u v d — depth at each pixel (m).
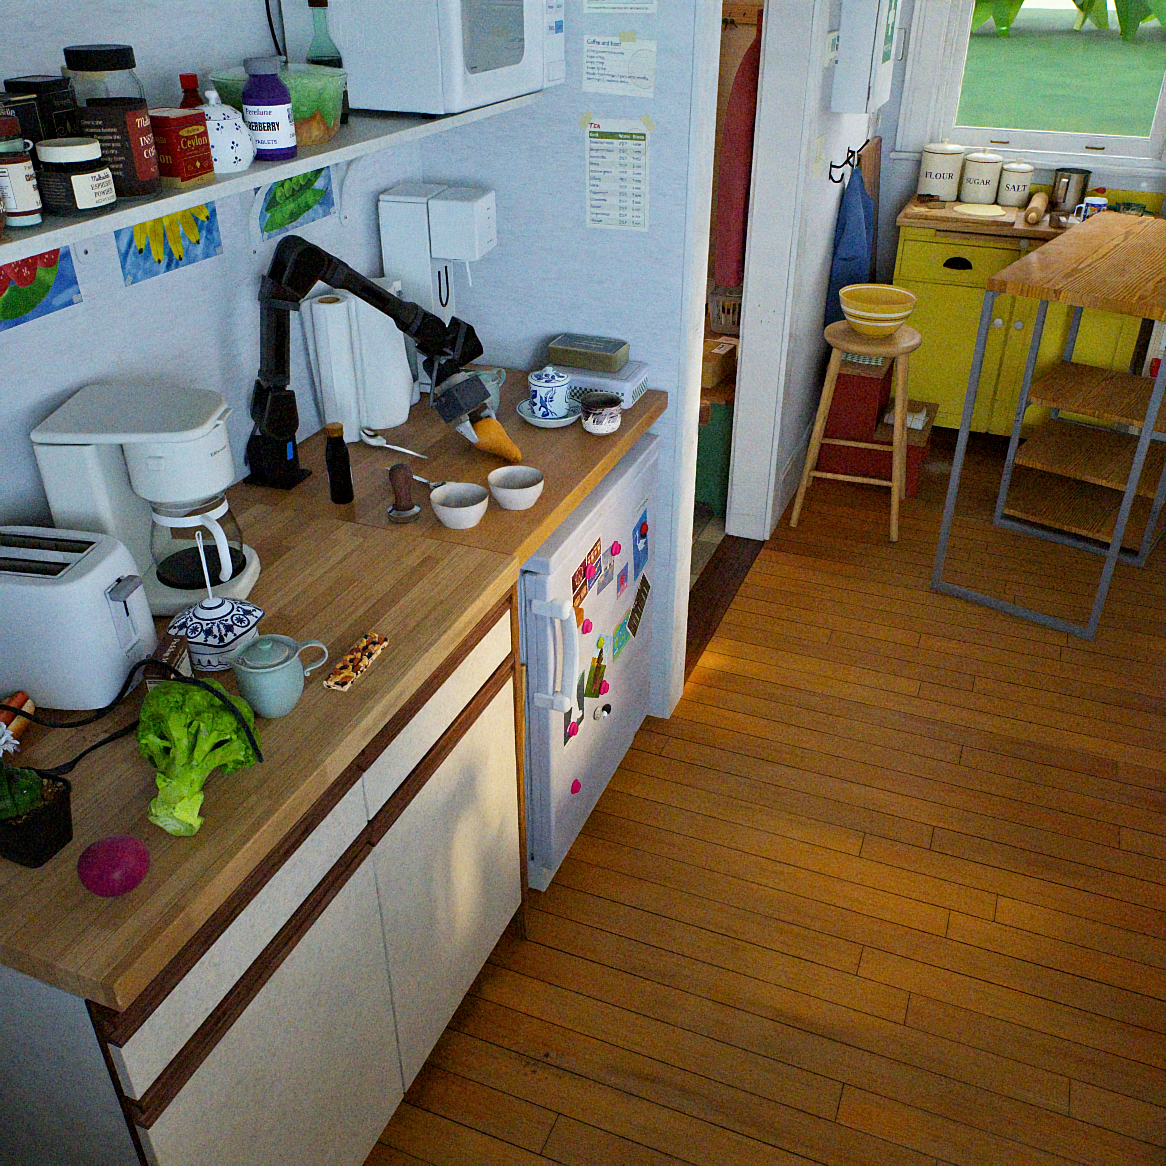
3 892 1.179
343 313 2.083
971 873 2.453
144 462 1.528
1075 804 2.648
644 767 2.758
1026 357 4.093
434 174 2.435
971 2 4.058
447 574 1.760
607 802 2.648
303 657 1.559
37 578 1.371
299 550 1.826
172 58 1.709
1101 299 2.854
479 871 1.976
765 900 2.383
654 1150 1.895
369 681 1.511
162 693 1.248
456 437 2.233
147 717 1.261
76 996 1.113
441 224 2.235
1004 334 4.076
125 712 1.449
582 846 2.521
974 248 3.991
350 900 1.540
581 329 2.480
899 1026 2.111
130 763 1.361
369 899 1.593
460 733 1.783
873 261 4.453
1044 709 2.969
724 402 3.694
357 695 1.483
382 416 2.256
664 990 2.180
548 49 2.115
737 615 3.368
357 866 1.534
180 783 1.236
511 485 2.004
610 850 2.510
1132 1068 2.035
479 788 1.900
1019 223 3.929
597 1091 1.991
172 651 1.436
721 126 5.515
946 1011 2.141
